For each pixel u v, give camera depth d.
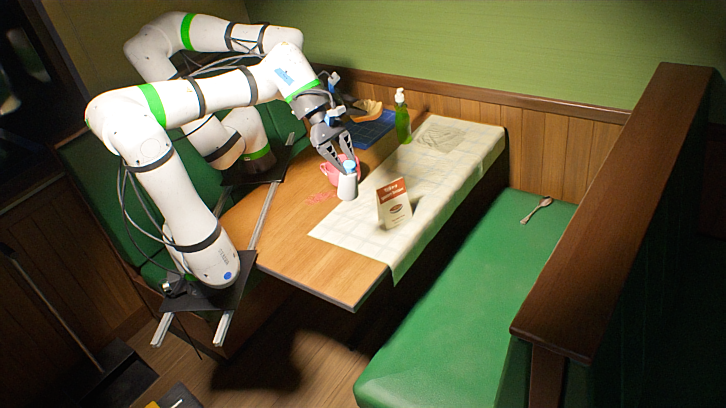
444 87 2.166
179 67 2.270
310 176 2.049
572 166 2.050
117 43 2.132
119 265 2.402
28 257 2.061
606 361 0.996
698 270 1.743
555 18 1.754
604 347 0.963
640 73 1.698
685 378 1.463
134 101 1.214
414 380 1.603
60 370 2.299
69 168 1.959
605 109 1.821
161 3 2.240
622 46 1.682
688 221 1.629
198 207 1.262
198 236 1.278
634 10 1.598
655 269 1.275
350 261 1.646
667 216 1.302
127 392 2.300
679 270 1.639
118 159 2.081
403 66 2.250
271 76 1.386
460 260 1.962
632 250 1.055
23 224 2.013
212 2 2.442
